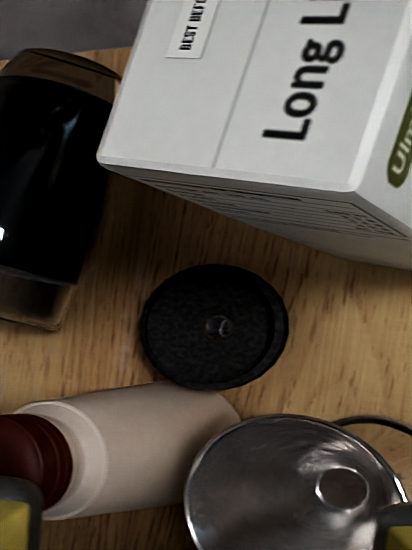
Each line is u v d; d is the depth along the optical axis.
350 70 0.132
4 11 0.524
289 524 0.237
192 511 0.223
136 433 0.249
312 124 0.134
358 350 0.285
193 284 0.298
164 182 0.160
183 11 0.151
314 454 0.239
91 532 0.327
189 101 0.147
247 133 0.140
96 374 0.339
